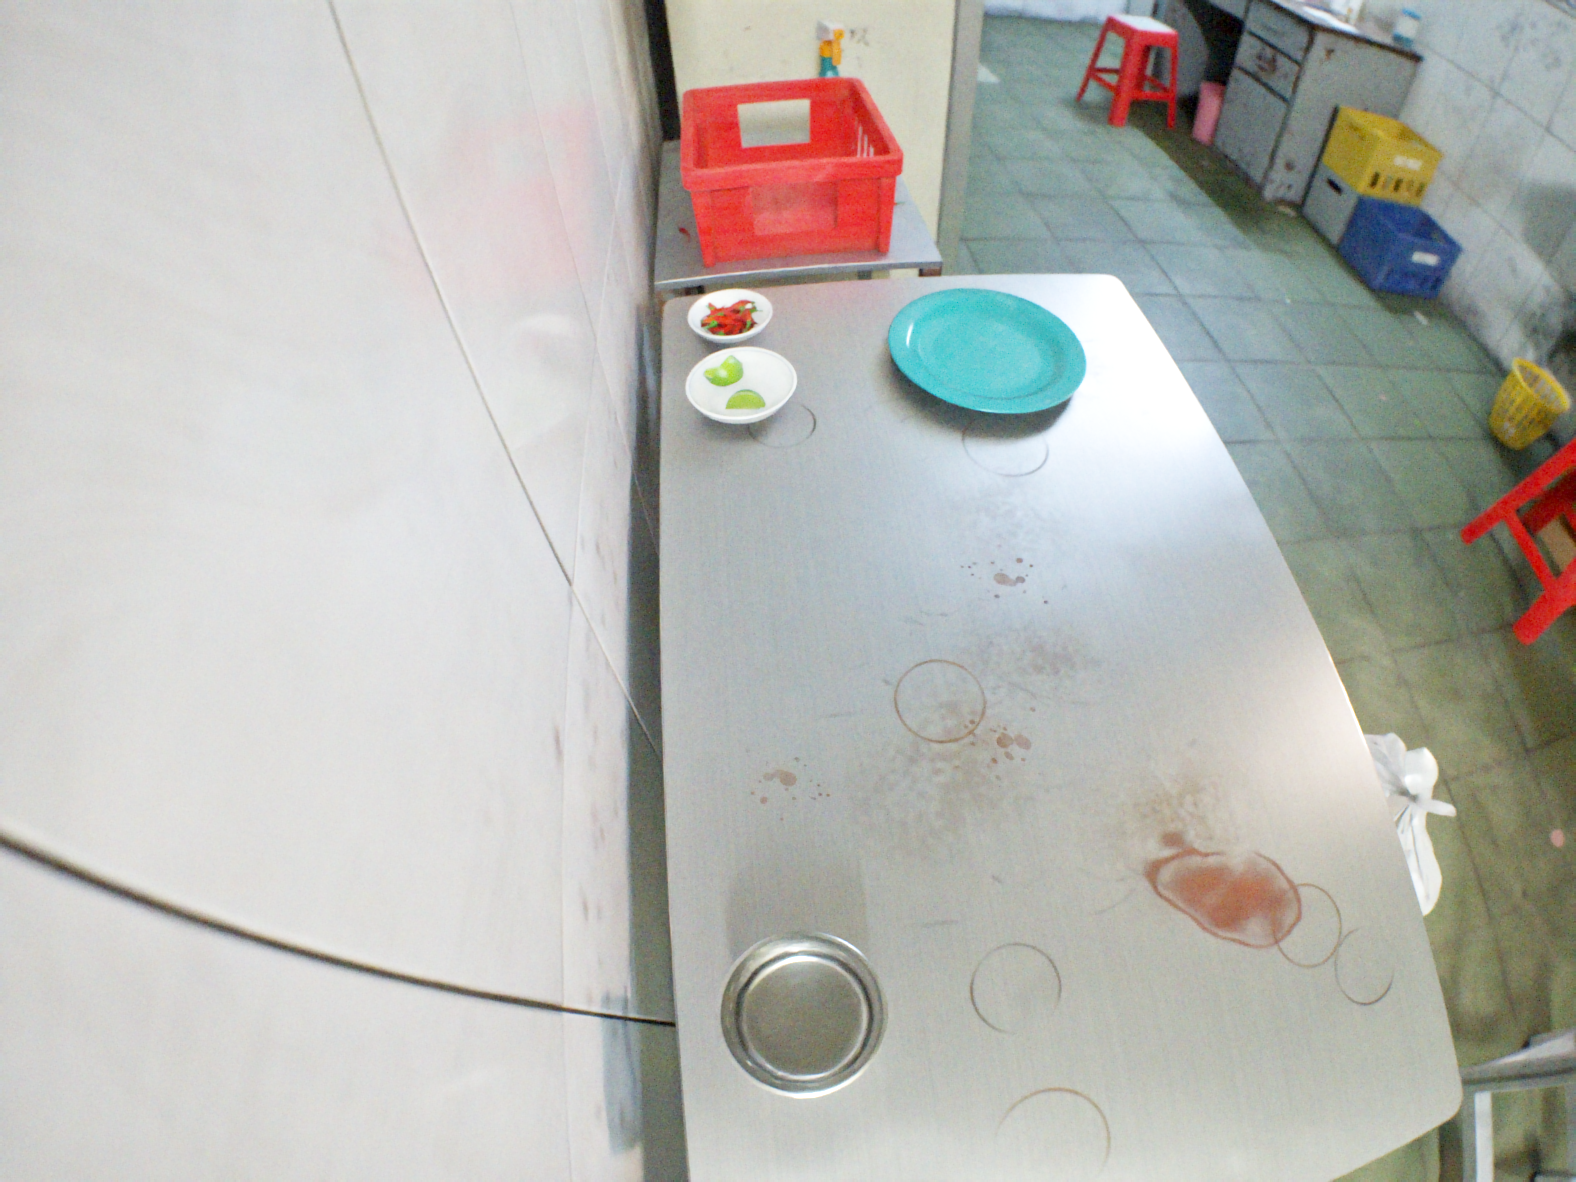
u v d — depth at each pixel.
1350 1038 0.397
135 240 0.108
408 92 0.235
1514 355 1.723
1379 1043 0.390
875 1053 0.361
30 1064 0.065
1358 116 1.890
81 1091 0.074
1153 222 2.154
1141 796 0.514
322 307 0.188
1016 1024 0.435
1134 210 2.196
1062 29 3.489
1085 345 0.788
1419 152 1.756
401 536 0.238
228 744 0.138
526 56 0.396
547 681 0.390
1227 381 1.713
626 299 0.770
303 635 0.174
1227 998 0.428
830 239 0.944
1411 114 1.849
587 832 0.428
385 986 0.184
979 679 0.574
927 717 0.559
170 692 0.121
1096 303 0.833
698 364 0.745
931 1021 0.441
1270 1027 0.412
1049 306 0.829
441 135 0.271
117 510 0.109
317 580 0.184
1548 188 1.375
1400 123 1.882
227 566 0.144
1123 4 3.499
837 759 0.544
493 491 0.334
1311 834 0.484
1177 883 0.477
